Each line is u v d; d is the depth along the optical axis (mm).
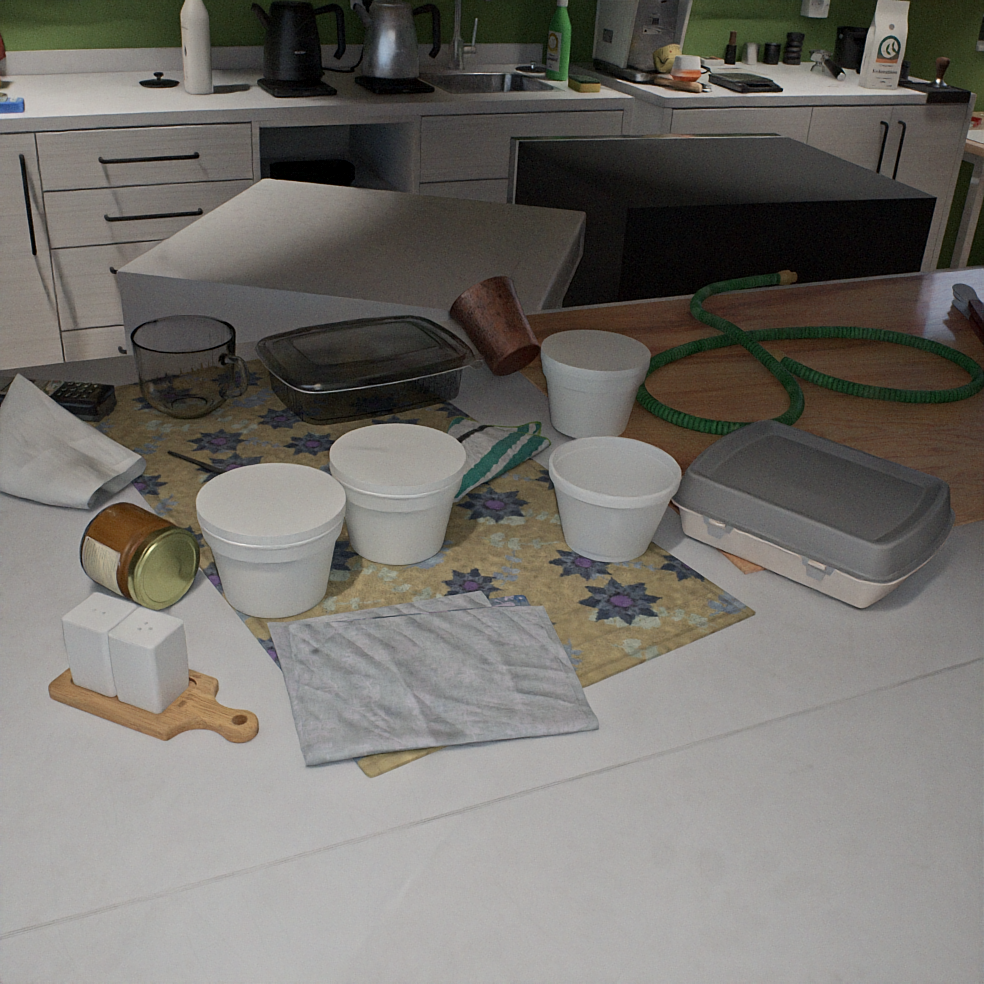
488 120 2955
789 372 1400
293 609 891
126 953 617
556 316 1528
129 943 623
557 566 983
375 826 712
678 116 3182
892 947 648
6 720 776
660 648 887
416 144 2905
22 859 670
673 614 928
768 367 1381
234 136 2706
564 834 715
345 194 2131
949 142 3639
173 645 774
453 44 3309
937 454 1220
